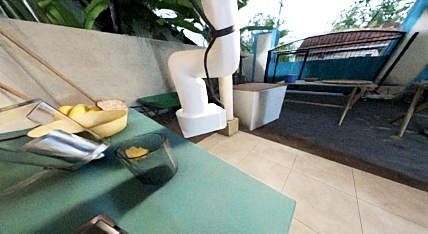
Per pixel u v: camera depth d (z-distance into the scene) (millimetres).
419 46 2438
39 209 164
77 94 1593
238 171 212
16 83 900
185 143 302
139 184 195
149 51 2028
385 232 617
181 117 321
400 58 2641
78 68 1525
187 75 274
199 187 186
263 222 140
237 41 206
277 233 131
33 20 1884
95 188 191
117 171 223
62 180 209
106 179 207
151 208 160
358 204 746
